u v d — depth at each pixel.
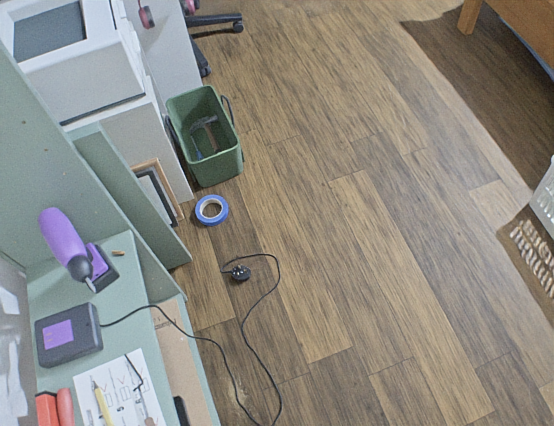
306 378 1.272
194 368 1.220
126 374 0.814
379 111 1.752
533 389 1.211
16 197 0.755
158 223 1.133
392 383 1.251
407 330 1.324
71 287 0.908
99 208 0.872
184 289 1.427
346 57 1.917
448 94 1.784
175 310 1.307
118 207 0.914
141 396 0.780
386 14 2.061
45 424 0.728
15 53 1.061
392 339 1.314
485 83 1.809
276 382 1.271
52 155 0.711
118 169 0.854
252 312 1.379
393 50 1.929
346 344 1.315
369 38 1.975
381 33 1.990
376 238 1.481
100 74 1.053
